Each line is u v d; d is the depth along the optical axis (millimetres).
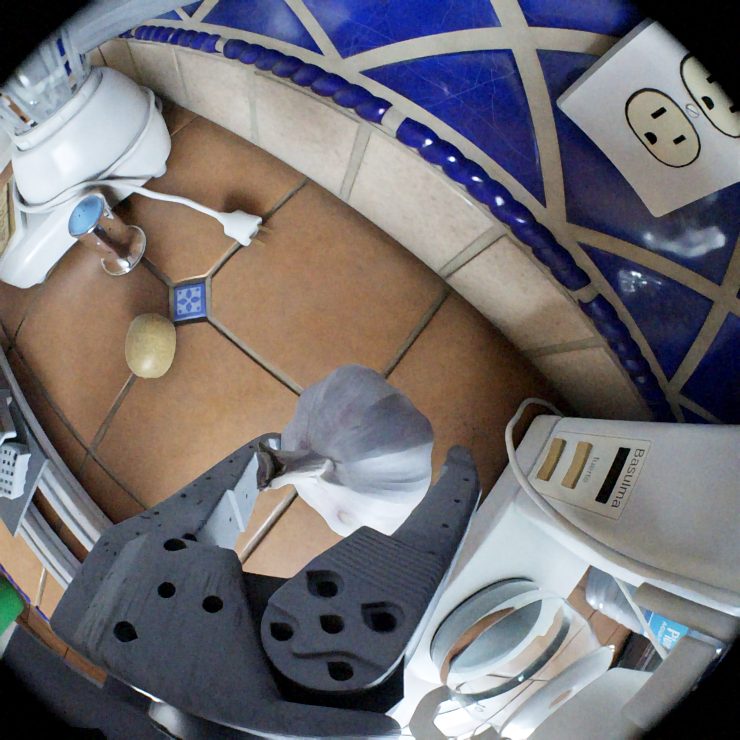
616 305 167
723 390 119
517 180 147
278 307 265
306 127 207
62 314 224
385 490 93
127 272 239
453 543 64
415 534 67
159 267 247
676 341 138
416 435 98
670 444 136
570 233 153
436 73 112
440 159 162
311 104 179
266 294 264
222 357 255
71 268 227
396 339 282
